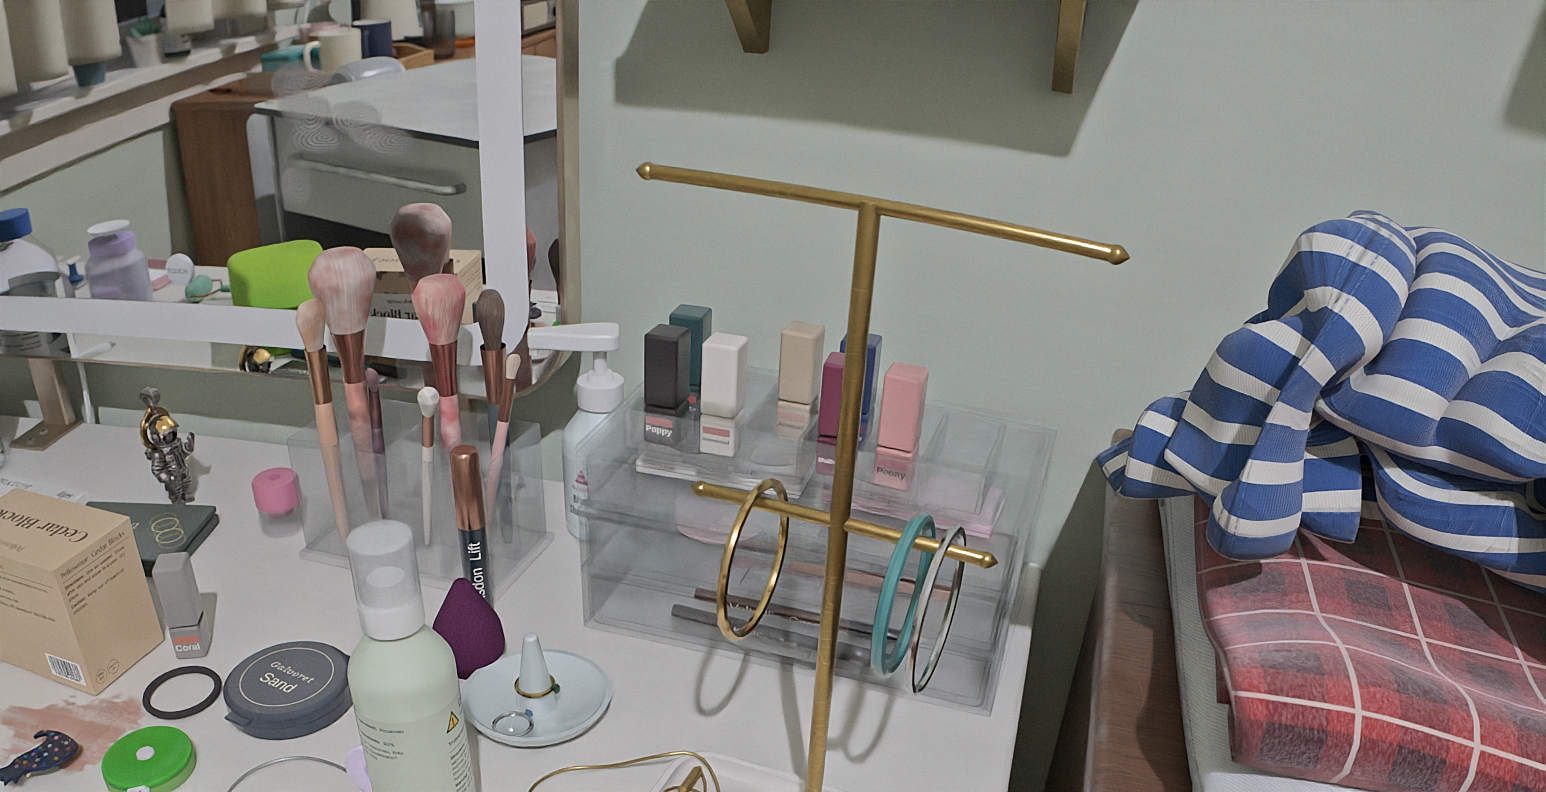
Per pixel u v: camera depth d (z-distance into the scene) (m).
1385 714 0.386
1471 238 0.611
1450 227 0.611
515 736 0.611
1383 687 0.395
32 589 0.581
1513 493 0.429
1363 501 0.488
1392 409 0.412
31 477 0.805
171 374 0.858
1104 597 0.572
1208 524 0.452
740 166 0.682
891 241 0.696
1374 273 0.387
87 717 0.609
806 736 0.642
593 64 0.654
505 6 0.580
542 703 0.626
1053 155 0.641
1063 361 0.723
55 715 0.606
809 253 0.711
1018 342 0.722
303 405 0.856
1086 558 0.811
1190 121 0.610
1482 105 0.561
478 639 0.632
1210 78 0.592
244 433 0.883
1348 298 0.385
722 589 0.473
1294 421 0.414
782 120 0.659
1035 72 0.612
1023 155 0.645
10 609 0.601
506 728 0.617
